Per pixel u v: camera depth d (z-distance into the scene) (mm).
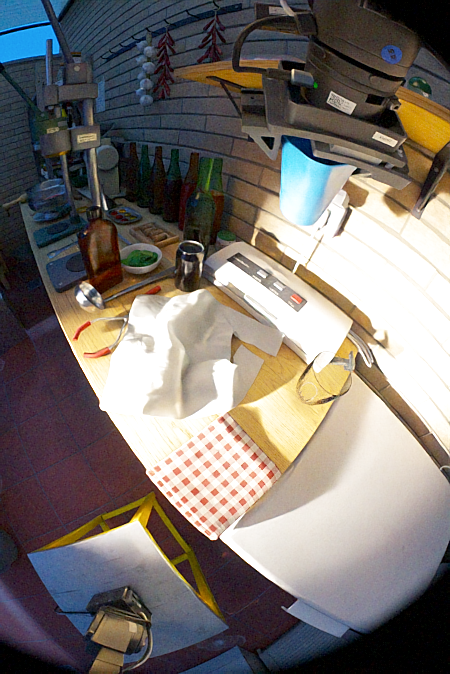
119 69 589
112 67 606
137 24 342
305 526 218
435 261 230
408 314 328
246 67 67
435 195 176
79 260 577
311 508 240
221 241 637
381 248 336
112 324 461
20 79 777
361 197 322
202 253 465
